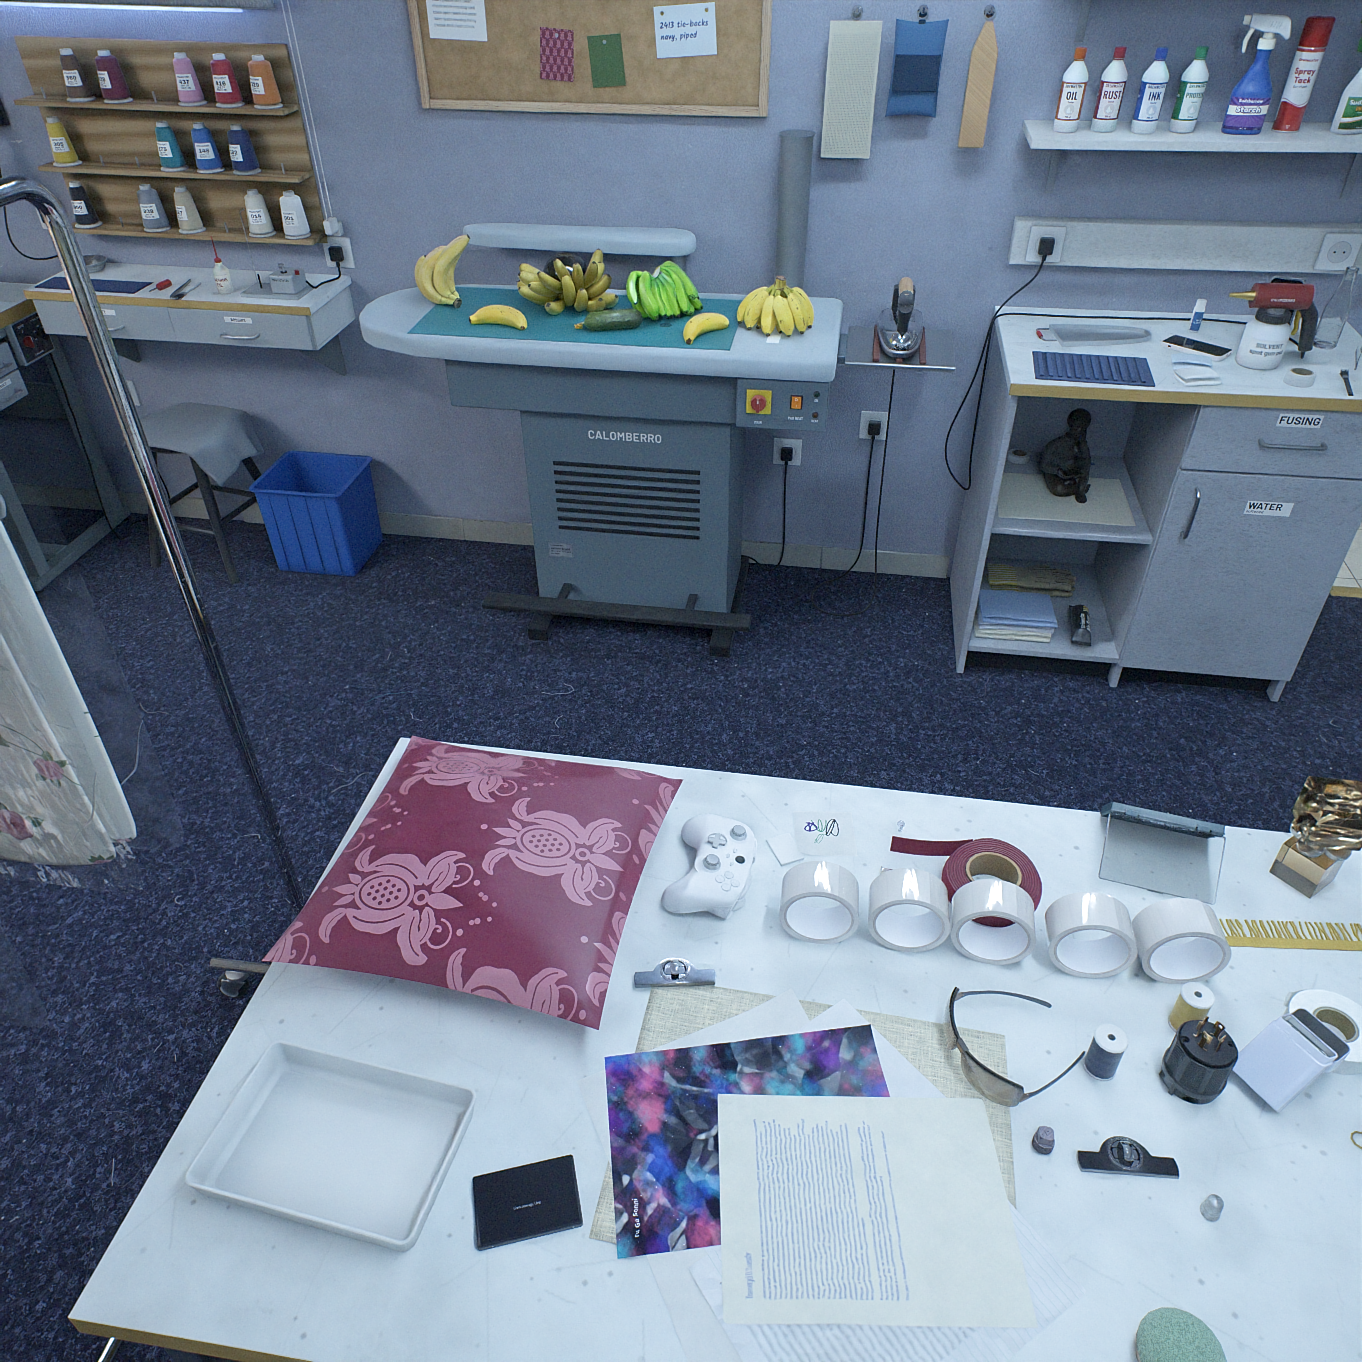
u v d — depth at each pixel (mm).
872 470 3194
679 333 2586
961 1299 962
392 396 3310
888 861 1381
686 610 2936
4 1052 2057
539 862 1254
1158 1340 903
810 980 1236
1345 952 1264
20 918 2315
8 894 2369
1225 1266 987
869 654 3047
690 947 1275
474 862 1246
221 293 2960
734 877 1306
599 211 2869
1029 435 3023
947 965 1251
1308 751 2703
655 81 2646
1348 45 2396
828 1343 936
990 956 1250
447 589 3339
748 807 1462
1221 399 2369
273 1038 1183
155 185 3019
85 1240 1777
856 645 3082
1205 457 2468
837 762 2683
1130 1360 927
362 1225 1017
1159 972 1225
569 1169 1054
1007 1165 1060
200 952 2236
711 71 2613
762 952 1268
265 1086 1128
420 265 2721
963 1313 953
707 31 2563
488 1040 1177
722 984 1233
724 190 2785
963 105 2543
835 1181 1045
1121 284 2766
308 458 3447
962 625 2941
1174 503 2548
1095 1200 1034
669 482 2811
